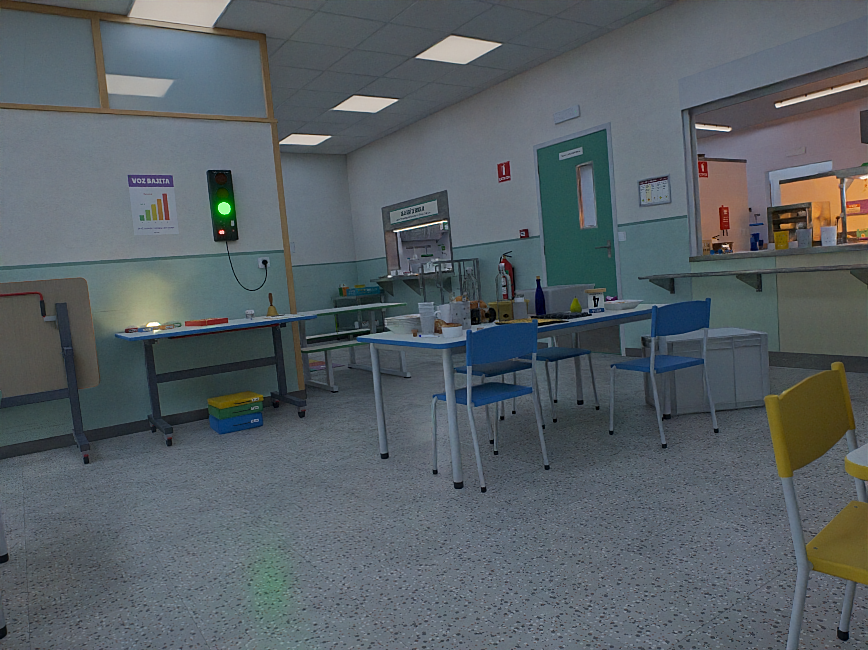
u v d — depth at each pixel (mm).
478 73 6386
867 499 1379
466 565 1988
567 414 3814
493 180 7057
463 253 7680
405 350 2922
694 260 5089
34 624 1845
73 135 4138
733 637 1494
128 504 2861
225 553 2237
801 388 1236
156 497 2928
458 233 7716
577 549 2029
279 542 2294
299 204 9504
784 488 1145
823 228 4480
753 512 2183
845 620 1434
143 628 1774
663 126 5197
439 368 6063
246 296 4804
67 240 4130
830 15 4073
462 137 7427
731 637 1495
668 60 5085
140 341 4390
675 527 2123
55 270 4094
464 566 1982
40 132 4033
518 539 2143
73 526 2637
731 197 8554
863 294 4111
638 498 2405
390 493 2709
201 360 4624
